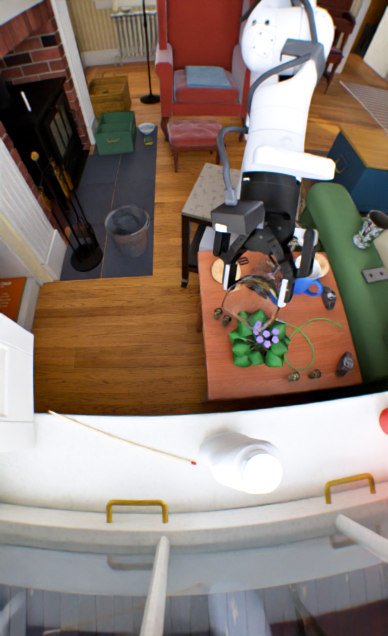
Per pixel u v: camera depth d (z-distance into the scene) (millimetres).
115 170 1856
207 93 1626
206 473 382
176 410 1174
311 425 411
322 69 218
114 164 1890
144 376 1237
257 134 255
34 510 334
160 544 266
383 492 319
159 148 1985
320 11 186
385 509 293
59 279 1454
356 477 334
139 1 2340
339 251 801
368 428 404
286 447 397
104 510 355
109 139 1819
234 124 2184
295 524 292
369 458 383
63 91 1291
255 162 227
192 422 416
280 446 398
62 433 403
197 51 1693
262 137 251
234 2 1400
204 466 387
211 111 1755
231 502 363
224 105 1709
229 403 1187
